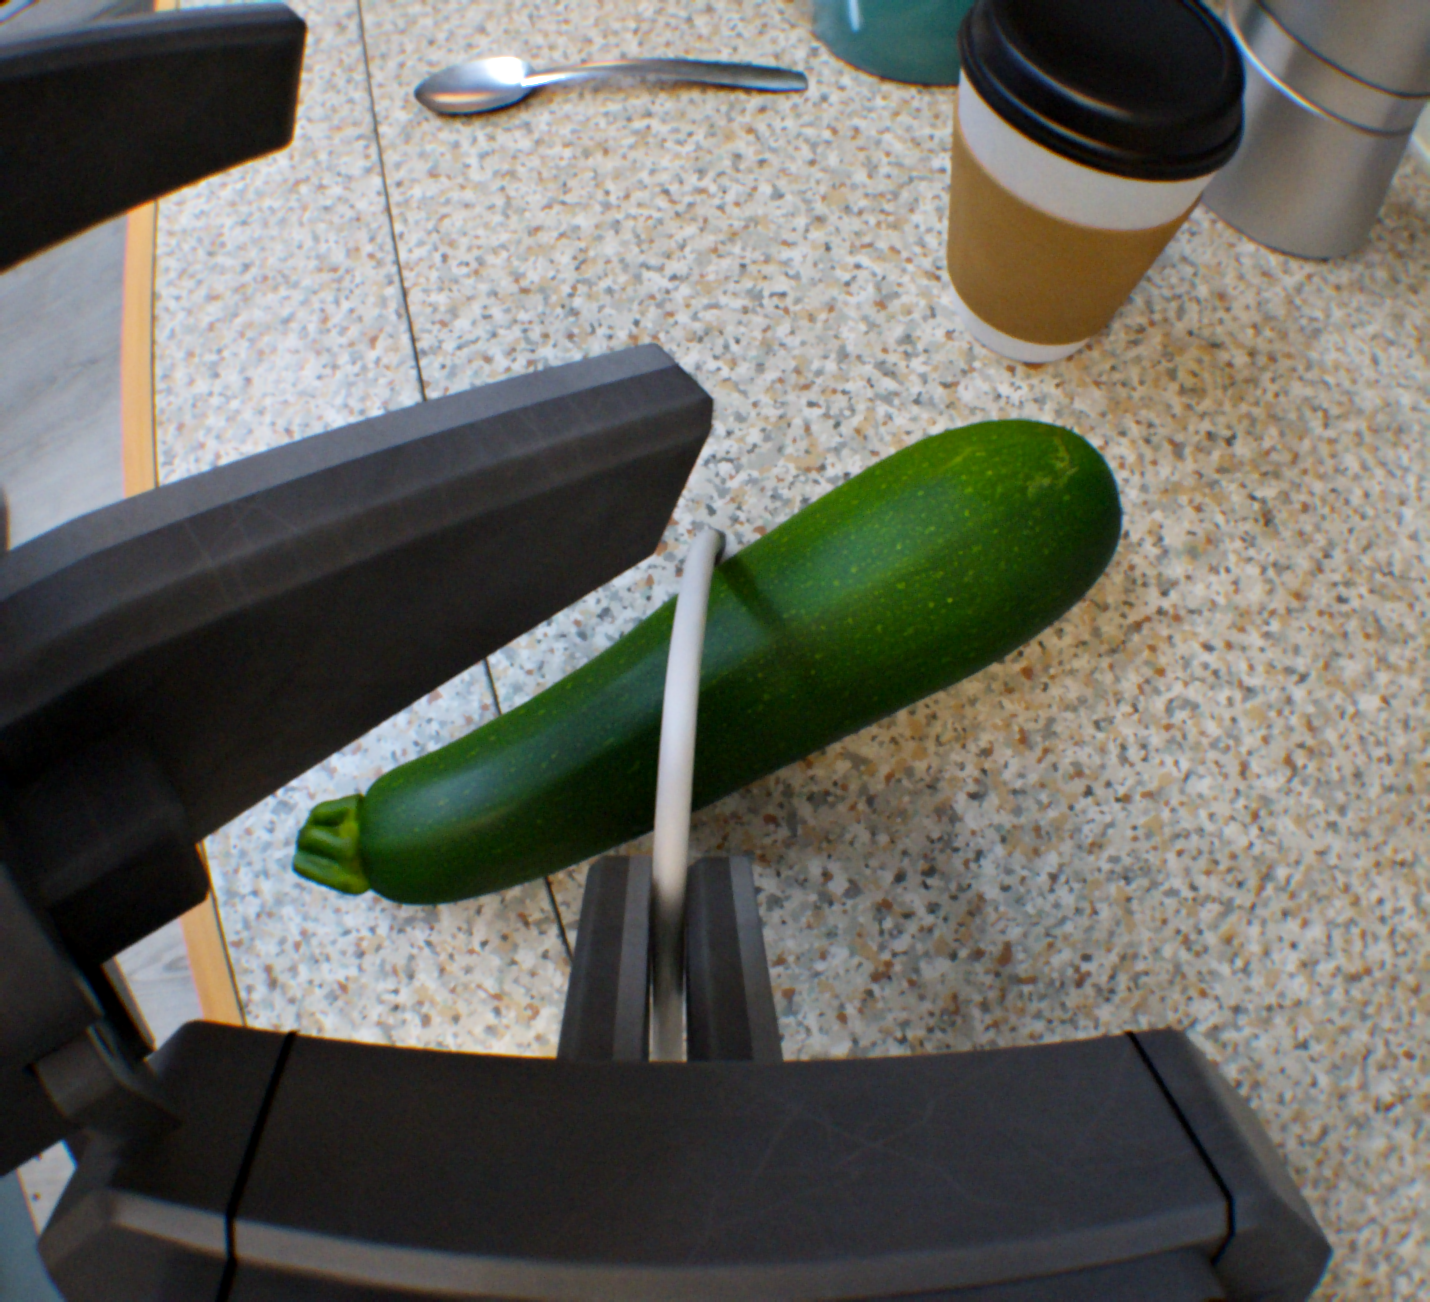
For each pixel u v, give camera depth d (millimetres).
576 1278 56
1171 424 258
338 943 225
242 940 225
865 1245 59
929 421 260
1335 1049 205
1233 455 255
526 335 273
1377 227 281
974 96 184
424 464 62
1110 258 202
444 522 62
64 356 1380
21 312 1423
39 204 89
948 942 220
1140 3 172
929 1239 59
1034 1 174
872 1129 70
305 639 60
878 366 266
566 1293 56
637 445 74
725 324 271
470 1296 55
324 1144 64
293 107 108
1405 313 269
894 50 284
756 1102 73
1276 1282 62
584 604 248
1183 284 272
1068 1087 73
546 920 226
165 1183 57
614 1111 71
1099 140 168
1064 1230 59
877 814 230
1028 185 190
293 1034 75
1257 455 254
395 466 61
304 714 67
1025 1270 57
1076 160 172
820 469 257
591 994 104
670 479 82
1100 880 223
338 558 57
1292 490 251
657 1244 59
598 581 88
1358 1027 206
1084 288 216
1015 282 224
